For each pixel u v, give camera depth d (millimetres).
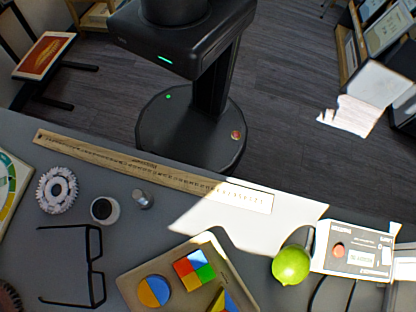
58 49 1138
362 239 337
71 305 279
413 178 1313
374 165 1331
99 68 1499
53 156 410
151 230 373
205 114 1092
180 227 378
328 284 348
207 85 895
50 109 1357
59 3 1312
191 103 1097
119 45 485
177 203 393
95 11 1457
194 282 314
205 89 927
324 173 1289
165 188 402
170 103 1114
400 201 1243
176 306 316
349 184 1271
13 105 1261
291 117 1420
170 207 390
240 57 1591
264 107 1435
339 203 1224
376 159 1349
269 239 377
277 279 323
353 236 339
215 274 322
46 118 1330
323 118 1437
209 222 384
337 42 1750
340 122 1436
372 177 1297
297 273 300
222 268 347
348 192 1252
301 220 392
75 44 1597
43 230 356
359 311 327
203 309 318
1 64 1055
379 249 330
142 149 1018
